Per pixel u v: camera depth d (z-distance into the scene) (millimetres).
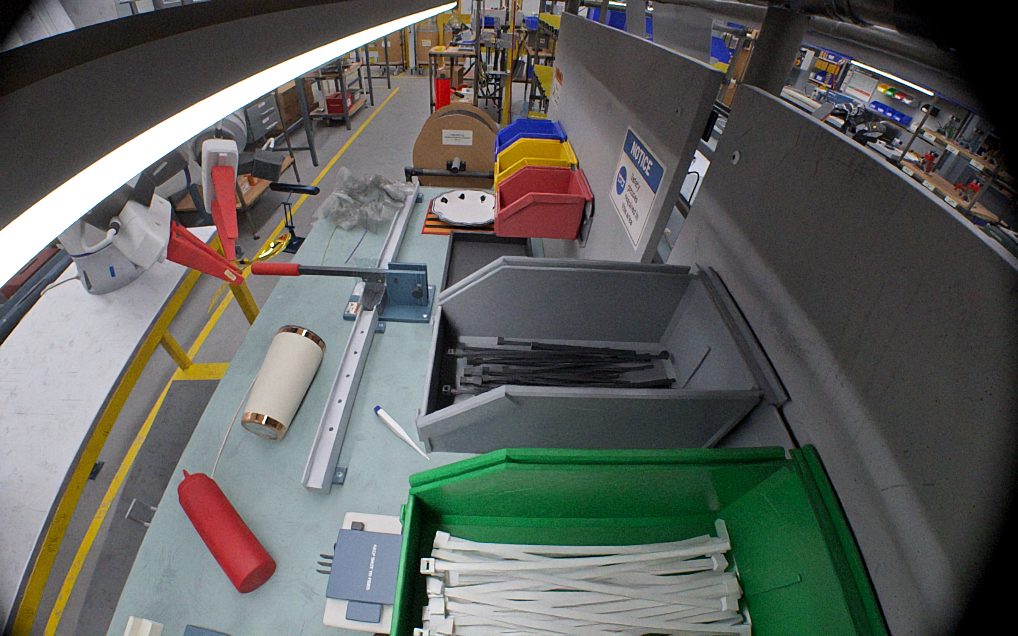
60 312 766
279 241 454
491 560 175
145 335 737
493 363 251
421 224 989
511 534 188
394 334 715
